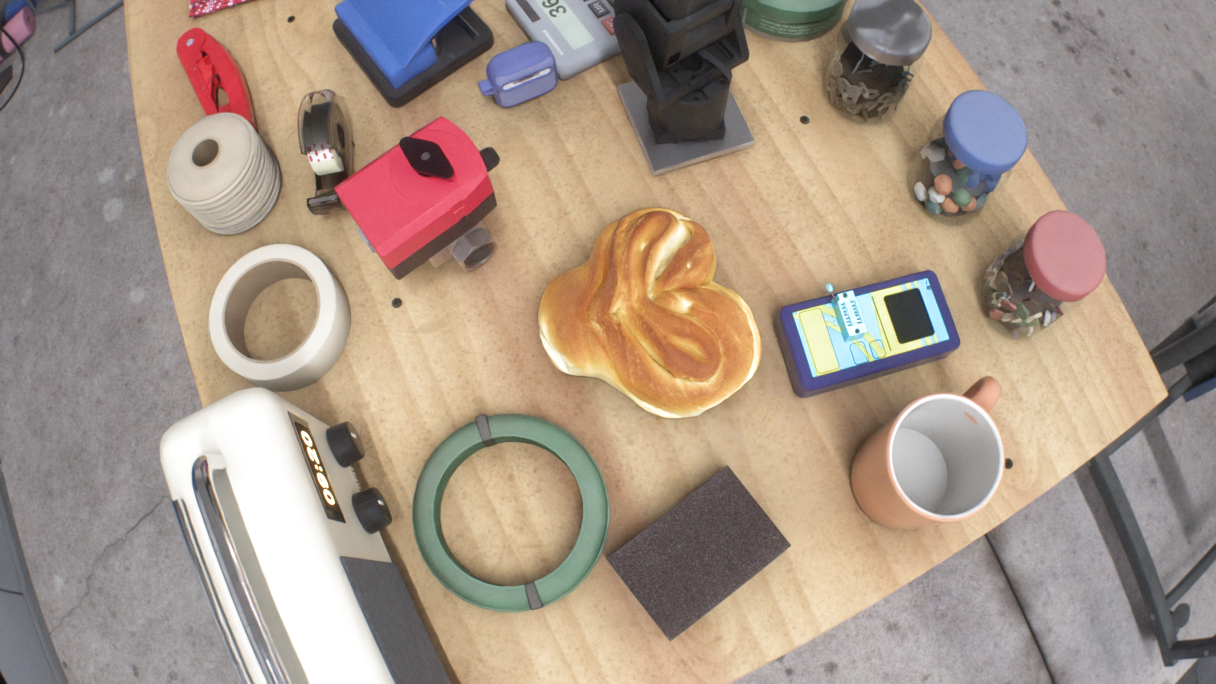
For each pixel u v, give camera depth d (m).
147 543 1.380
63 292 1.537
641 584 0.520
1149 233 1.558
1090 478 1.404
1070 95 1.661
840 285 0.609
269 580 0.398
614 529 0.558
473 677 0.527
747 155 0.642
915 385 0.585
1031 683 1.290
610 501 0.563
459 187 0.513
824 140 0.646
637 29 0.527
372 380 0.590
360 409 0.584
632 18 0.528
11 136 1.676
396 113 0.657
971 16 1.722
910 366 0.578
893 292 0.578
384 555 0.512
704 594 0.517
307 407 0.584
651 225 0.583
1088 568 1.351
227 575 0.365
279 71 0.674
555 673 0.528
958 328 0.598
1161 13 1.763
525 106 0.657
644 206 0.629
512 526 0.559
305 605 0.394
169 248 0.624
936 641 1.325
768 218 0.625
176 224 0.631
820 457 0.571
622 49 0.561
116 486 1.412
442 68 0.652
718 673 0.527
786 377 0.588
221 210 0.582
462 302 0.607
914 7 0.568
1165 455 1.411
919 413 0.524
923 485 0.556
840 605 0.539
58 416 1.453
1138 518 1.375
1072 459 0.566
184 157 0.571
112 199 1.602
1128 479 1.400
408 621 0.480
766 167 0.639
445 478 0.556
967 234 0.621
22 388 1.471
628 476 0.568
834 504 0.561
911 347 0.565
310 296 0.610
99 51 1.738
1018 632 1.322
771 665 1.322
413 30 0.616
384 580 0.475
